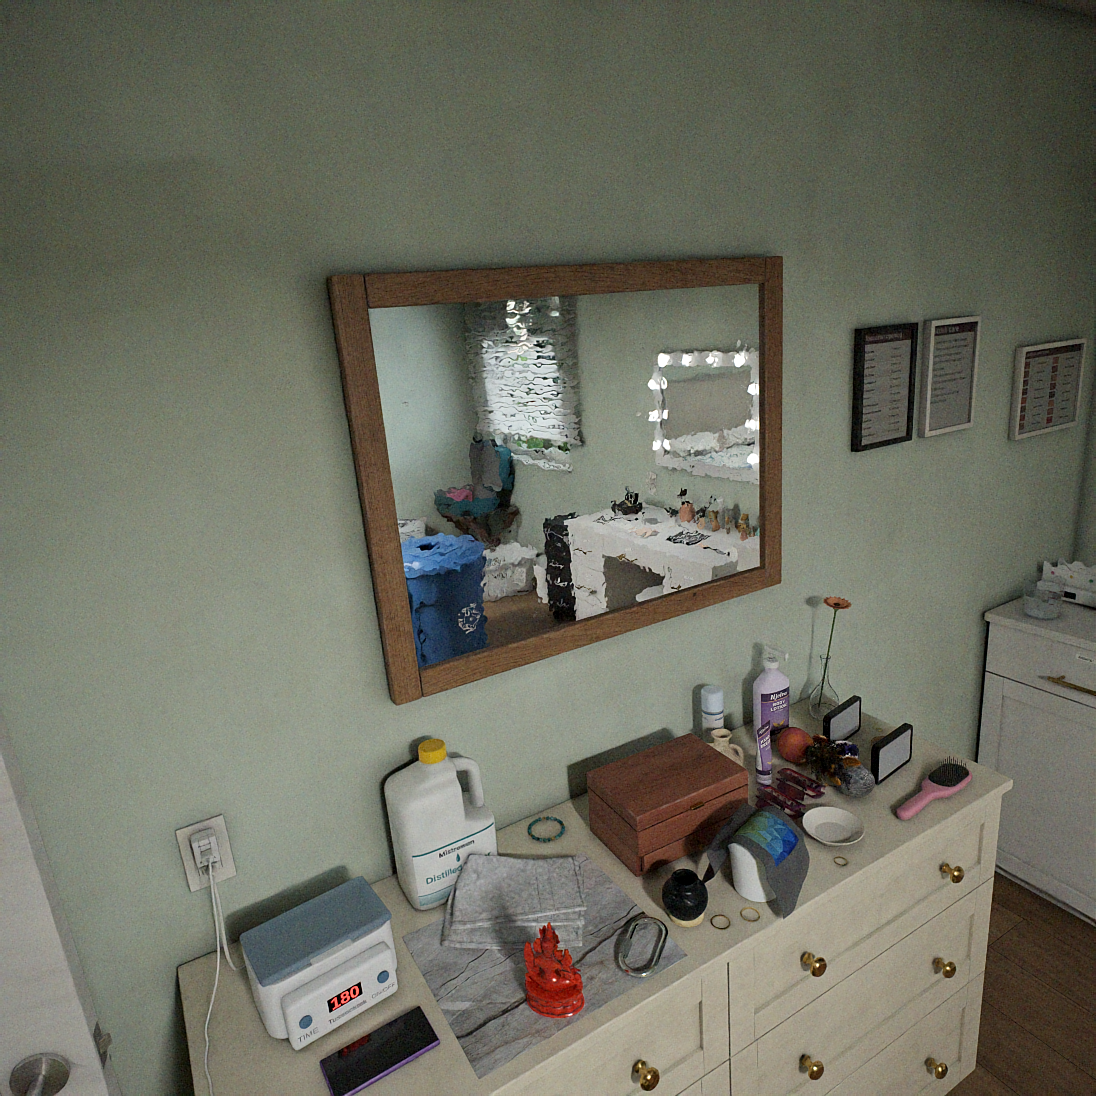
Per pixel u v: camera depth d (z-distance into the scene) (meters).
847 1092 1.465
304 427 1.164
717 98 1.417
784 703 1.705
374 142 1.132
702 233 1.462
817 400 1.712
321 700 1.266
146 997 1.219
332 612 1.245
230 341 1.088
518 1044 1.046
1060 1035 1.903
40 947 0.913
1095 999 1.990
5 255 0.943
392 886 1.370
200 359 1.074
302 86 1.069
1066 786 2.145
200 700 1.168
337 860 1.340
